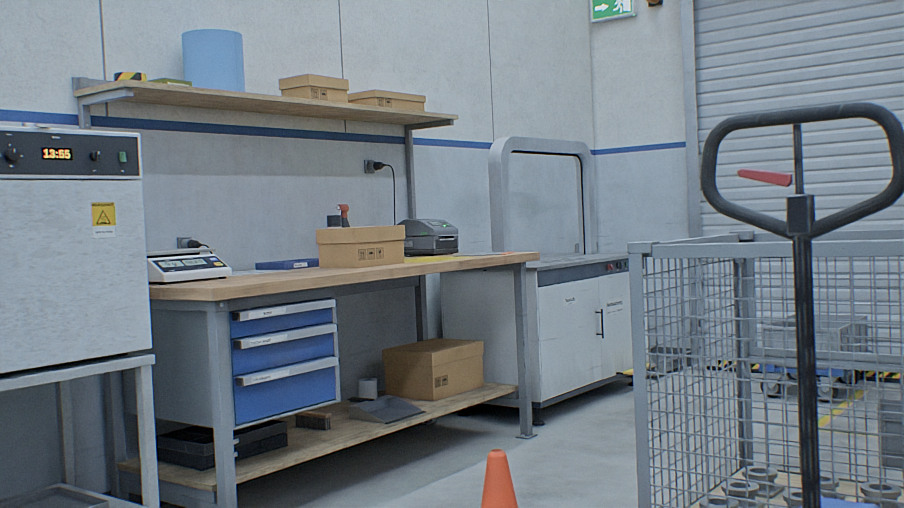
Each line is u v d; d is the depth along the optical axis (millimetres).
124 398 3194
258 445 3190
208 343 2879
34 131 2422
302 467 3871
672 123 5864
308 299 3111
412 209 4584
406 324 4581
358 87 4319
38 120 3048
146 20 3390
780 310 5425
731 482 2736
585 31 6139
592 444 4031
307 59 4053
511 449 4009
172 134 3475
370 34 4393
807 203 1581
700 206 5706
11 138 2370
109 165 2596
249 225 3772
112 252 2602
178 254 3153
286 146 3944
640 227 6046
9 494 2952
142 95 3182
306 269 3547
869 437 3934
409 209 4596
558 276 4516
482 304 4550
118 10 3296
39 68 3054
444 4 4873
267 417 2965
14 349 2370
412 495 3408
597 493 3329
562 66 5883
